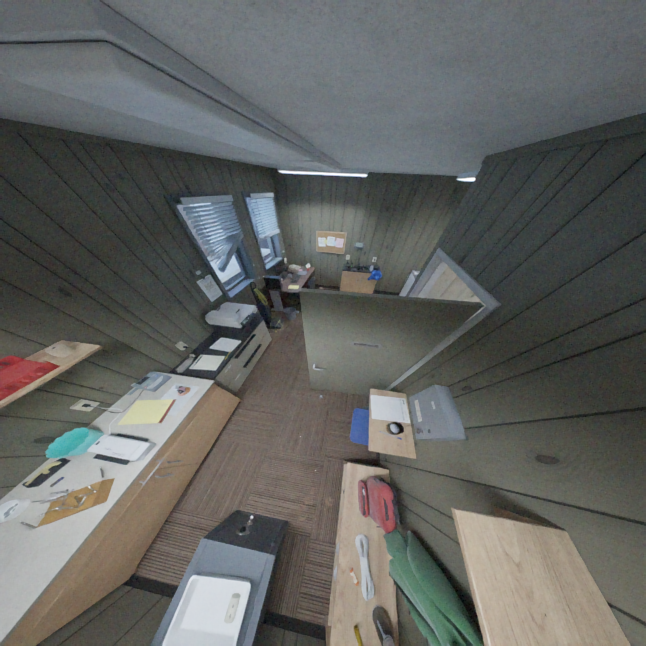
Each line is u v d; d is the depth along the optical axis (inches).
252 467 67.38
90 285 44.14
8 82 17.33
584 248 19.82
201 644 30.41
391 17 8.79
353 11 8.58
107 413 52.14
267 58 12.15
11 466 38.28
